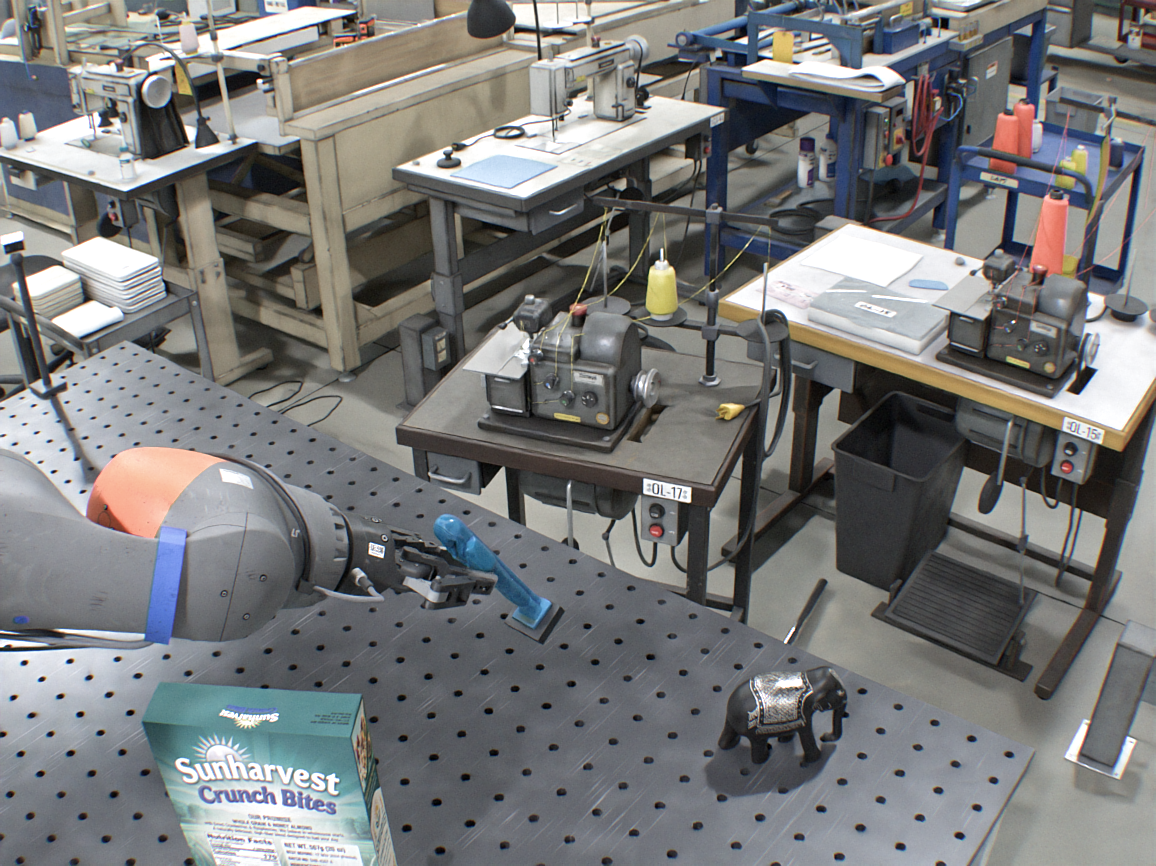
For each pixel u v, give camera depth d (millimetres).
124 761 1356
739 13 5088
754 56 3914
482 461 2153
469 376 2352
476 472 2196
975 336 2285
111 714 1427
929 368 2323
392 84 3846
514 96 4123
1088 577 2836
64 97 4834
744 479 2444
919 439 2994
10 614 761
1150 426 2432
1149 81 7422
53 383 2188
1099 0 9449
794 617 2827
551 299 4424
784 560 3022
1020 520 3118
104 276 3139
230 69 4290
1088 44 7517
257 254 4107
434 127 3854
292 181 5172
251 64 3502
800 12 4615
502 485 3368
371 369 3999
